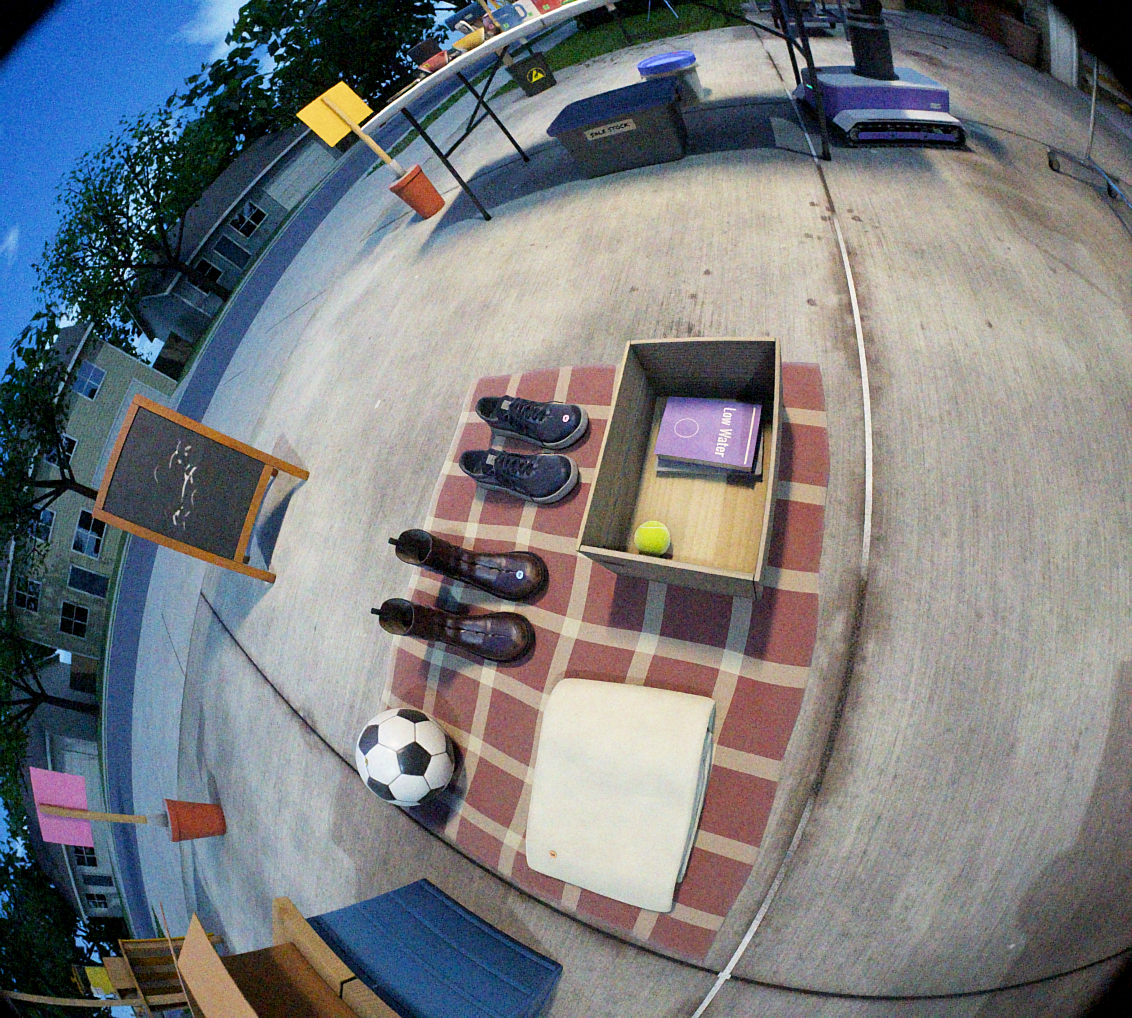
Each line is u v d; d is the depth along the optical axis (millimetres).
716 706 633
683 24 2091
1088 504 327
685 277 949
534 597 871
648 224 1085
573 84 2135
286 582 1435
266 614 1465
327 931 466
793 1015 312
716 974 436
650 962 498
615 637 761
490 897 690
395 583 1102
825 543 628
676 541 747
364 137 1464
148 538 1081
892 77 498
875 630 543
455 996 412
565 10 555
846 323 702
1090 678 256
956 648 453
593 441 920
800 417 701
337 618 1195
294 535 1501
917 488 560
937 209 605
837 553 613
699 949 467
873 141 738
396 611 856
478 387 1169
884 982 260
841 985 305
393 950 488
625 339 976
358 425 1484
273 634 1392
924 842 365
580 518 876
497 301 1299
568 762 628
